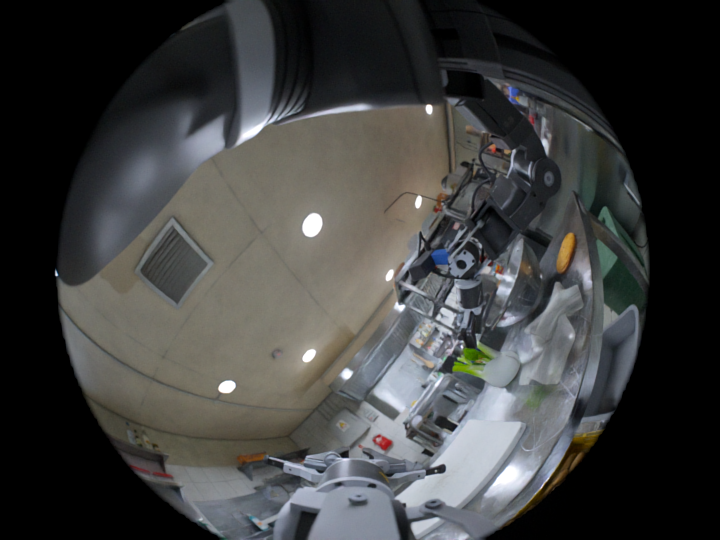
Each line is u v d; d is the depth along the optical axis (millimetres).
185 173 58
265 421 2051
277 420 2277
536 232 1455
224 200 911
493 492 62
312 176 1299
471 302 323
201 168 715
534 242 1405
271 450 2013
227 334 1247
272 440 2318
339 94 50
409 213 2957
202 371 1122
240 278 1198
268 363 1712
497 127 144
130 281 550
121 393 387
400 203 2637
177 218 721
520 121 119
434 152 2836
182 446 781
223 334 1218
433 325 3530
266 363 1690
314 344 2183
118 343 465
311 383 2535
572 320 159
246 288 1263
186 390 1003
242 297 1261
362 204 1831
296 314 1764
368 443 2498
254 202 1067
